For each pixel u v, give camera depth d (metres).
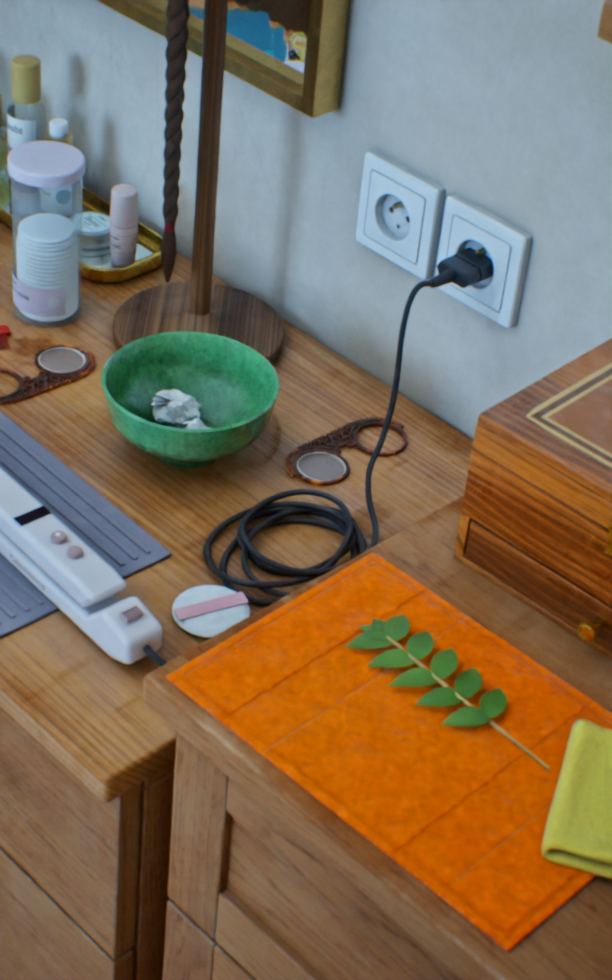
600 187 1.282
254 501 1.386
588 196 1.294
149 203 1.692
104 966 1.299
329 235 1.519
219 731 1.060
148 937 1.300
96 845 1.233
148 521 1.356
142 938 1.295
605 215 1.289
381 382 1.533
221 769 1.067
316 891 1.083
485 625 1.156
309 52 1.405
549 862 0.997
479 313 1.421
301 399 1.503
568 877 0.990
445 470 1.439
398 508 1.394
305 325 1.589
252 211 1.583
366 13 1.388
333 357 1.558
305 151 1.501
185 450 1.356
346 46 1.418
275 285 1.599
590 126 1.268
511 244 1.354
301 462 1.432
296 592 1.167
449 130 1.370
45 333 1.550
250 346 1.532
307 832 1.022
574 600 1.142
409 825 1.011
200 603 1.272
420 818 1.015
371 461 1.385
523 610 1.171
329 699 1.086
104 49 1.652
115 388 1.420
